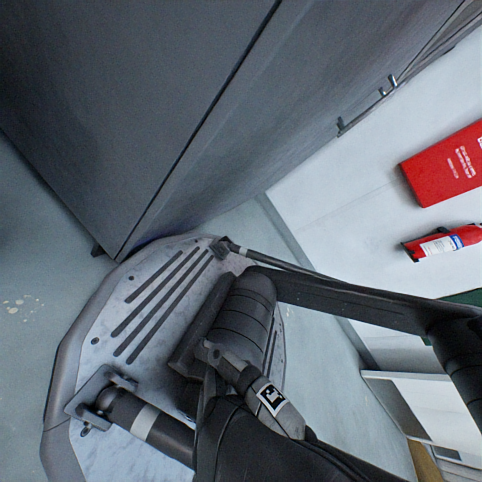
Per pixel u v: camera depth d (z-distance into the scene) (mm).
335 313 385
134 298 271
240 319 292
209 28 123
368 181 982
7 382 288
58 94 225
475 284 973
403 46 277
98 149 239
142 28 143
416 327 332
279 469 76
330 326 1353
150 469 210
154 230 317
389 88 601
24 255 359
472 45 657
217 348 140
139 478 201
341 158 990
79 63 188
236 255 504
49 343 335
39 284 358
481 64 666
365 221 1077
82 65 187
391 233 1044
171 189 214
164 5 129
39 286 356
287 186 1194
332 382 1029
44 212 410
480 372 234
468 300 1009
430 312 302
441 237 874
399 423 1446
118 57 164
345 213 1107
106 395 187
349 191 1044
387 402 1386
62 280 384
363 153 937
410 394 1244
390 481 156
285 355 478
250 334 278
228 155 221
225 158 224
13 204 378
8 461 262
